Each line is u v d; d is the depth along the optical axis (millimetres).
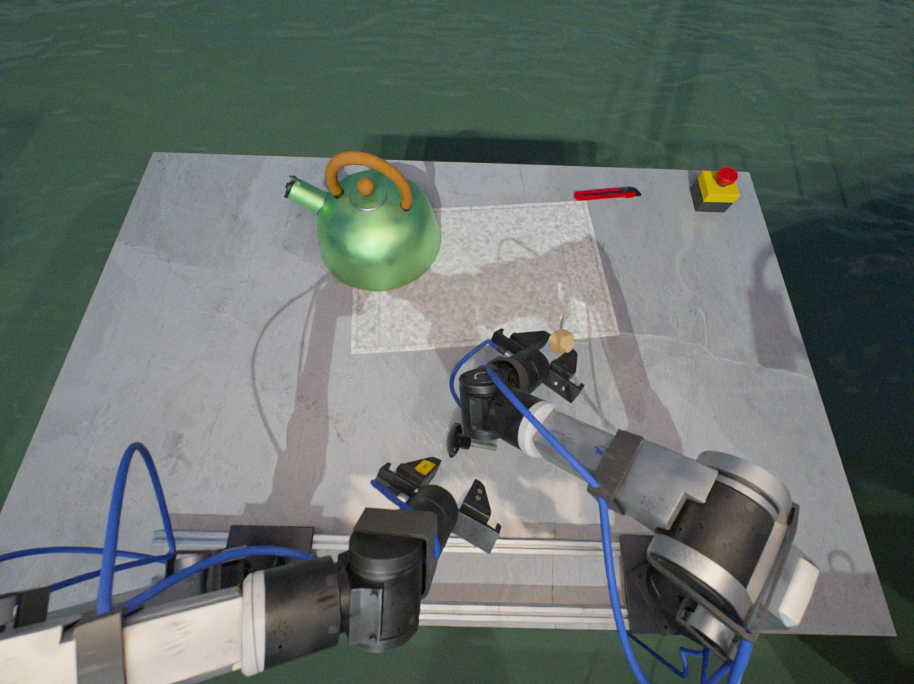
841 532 646
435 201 882
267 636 244
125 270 801
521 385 479
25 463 661
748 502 272
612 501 300
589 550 611
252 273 804
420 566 301
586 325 771
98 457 666
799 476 677
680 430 702
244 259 816
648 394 726
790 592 281
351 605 273
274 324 763
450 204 879
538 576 614
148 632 231
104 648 216
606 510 305
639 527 643
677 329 776
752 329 779
